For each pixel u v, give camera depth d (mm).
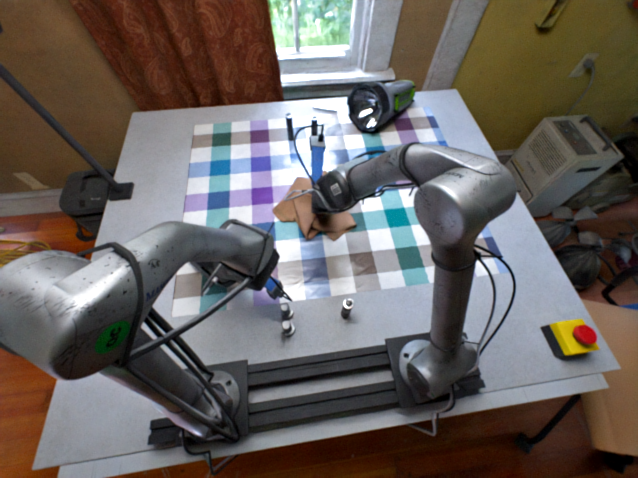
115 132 1357
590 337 592
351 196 449
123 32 878
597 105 1618
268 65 1091
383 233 793
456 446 1228
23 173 1492
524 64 1329
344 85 1282
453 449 1223
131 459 543
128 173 882
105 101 1218
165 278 223
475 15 1086
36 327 160
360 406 556
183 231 251
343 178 440
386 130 1000
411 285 721
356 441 1230
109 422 568
